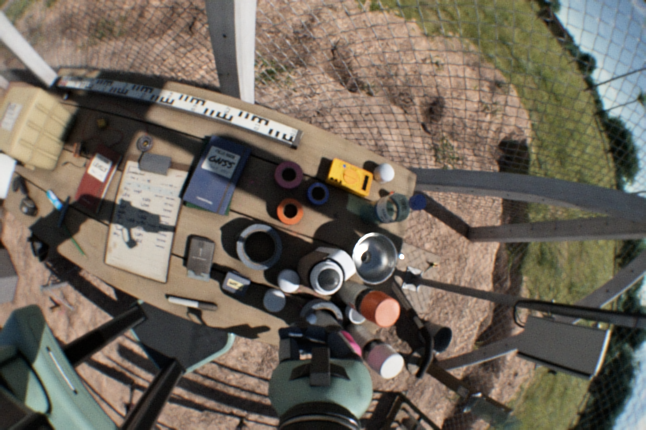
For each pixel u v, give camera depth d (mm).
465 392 1003
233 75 673
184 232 507
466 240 1763
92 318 941
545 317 532
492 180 875
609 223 555
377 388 1462
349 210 628
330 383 140
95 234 427
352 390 140
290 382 146
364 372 160
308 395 130
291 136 569
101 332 522
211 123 536
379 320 389
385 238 571
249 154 547
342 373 150
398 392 1506
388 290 649
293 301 573
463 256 1743
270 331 552
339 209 621
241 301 537
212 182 508
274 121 562
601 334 257
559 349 386
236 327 529
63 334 821
